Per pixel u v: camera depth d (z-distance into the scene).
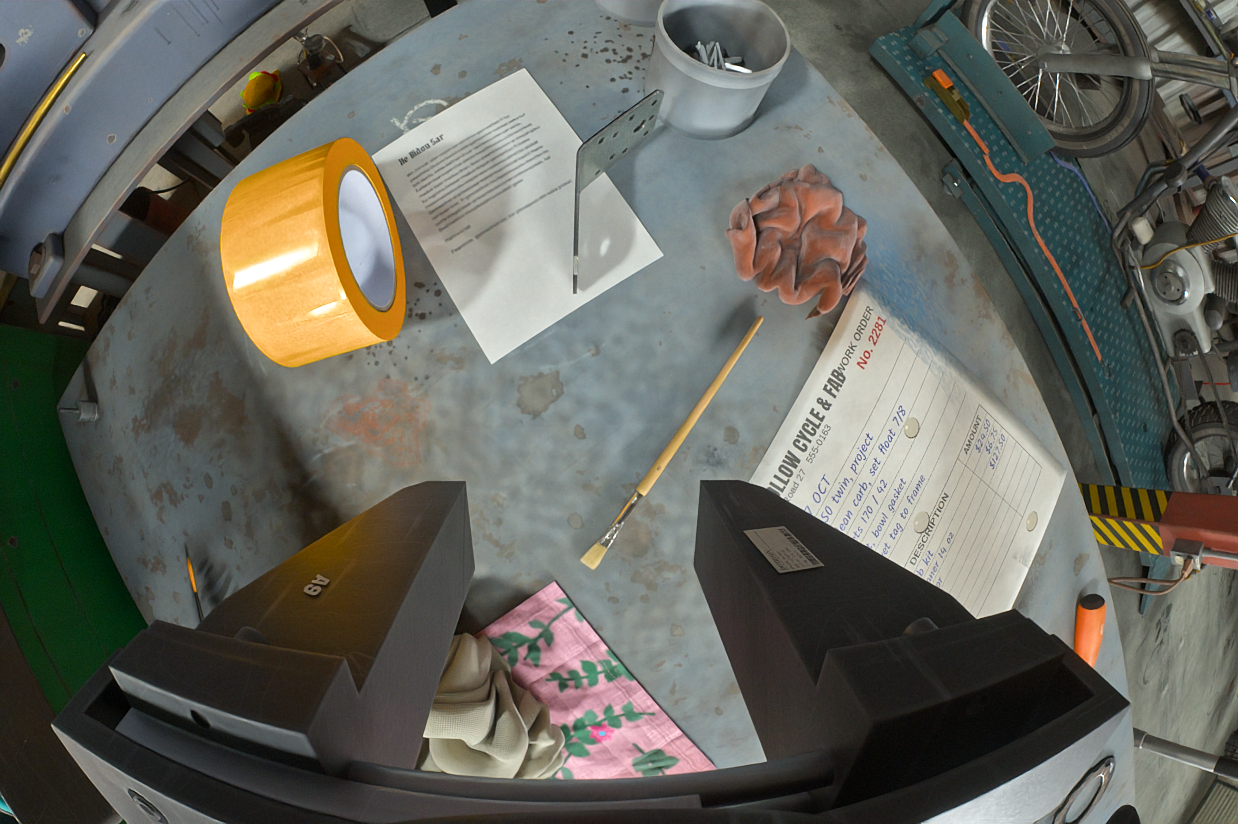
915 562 0.317
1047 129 1.022
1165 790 1.495
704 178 0.313
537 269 0.299
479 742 0.233
